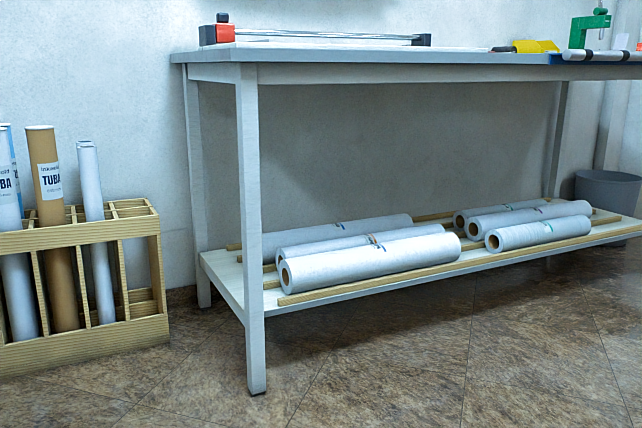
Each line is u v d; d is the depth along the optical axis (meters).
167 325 1.608
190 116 1.655
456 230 2.033
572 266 2.260
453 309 1.855
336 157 2.022
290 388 1.396
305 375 1.455
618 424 1.260
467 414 1.294
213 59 1.199
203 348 1.592
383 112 2.068
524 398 1.357
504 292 1.996
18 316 1.435
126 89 1.625
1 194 1.343
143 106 1.659
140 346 1.585
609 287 2.046
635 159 2.677
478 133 2.318
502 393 1.378
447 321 1.767
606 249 2.473
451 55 1.333
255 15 1.747
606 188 2.426
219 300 1.919
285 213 1.983
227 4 1.698
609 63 1.600
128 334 1.559
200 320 1.767
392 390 1.389
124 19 1.574
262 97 1.829
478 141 2.329
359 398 1.355
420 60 1.295
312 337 1.659
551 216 2.010
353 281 1.546
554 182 2.516
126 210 1.576
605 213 2.278
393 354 1.563
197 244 1.771
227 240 1.903
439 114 2.195
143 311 1.678
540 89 2.421
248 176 1.198
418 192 2.248
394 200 2.200
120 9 1.562
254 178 1.206
